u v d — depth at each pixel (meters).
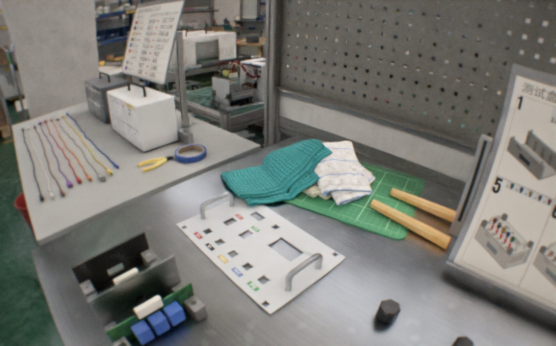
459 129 0.745
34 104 1.430
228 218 0.498
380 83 0.860
